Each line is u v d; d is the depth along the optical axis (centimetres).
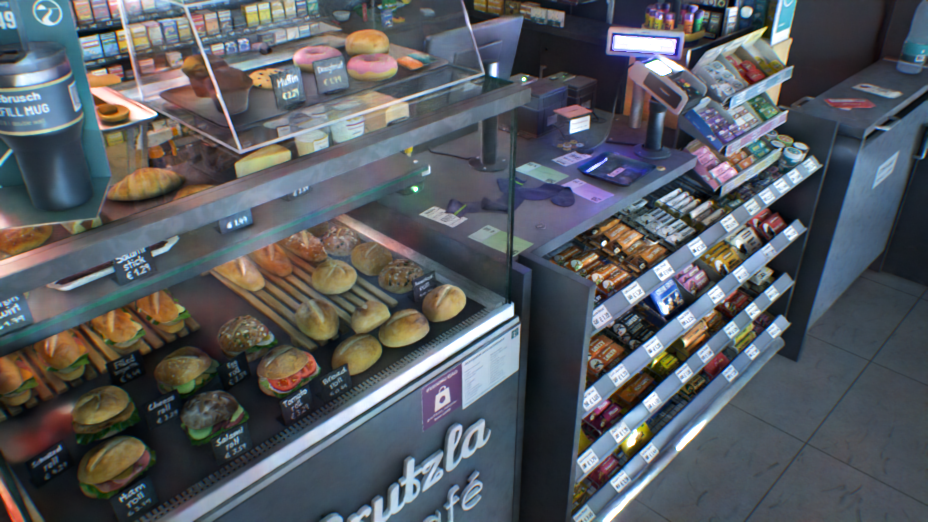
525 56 400.9
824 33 319.2
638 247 196.6
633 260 188.9
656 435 221.7
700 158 221.5
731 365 249.8
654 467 221.7
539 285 164.2
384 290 169.1
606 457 193.8
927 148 306.0
